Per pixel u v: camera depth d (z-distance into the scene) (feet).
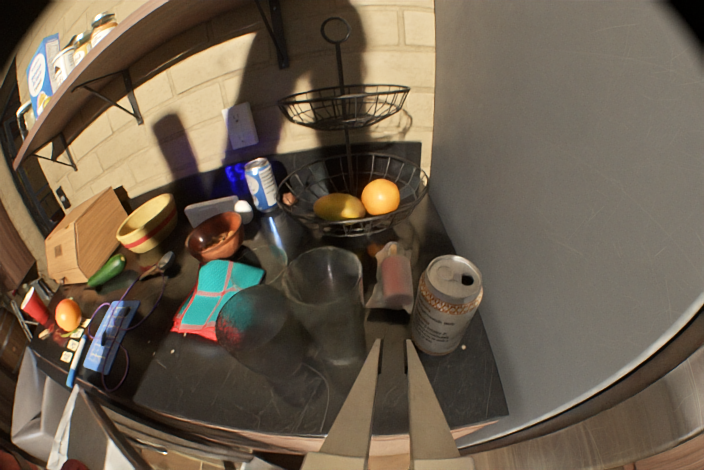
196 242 1.447
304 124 1.014
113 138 1.450
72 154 1.340
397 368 0.950
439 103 1.417
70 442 0.483
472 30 0.701
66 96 0.533
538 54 0.418
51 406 1.168
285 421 0.825
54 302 1.410
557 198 0.562
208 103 1.501
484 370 0.898
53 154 1.183
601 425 0.354
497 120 0.795
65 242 1.273
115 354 1.005
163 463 2.701
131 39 0.563
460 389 0.860
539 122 0.551
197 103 1.476
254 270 1.327
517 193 0.779
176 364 0.991
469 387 0.860
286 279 1.330
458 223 1.461
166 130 1.582
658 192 0.213
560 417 0.568
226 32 1.072
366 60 1.384
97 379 0.880
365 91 1.584
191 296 1.255
